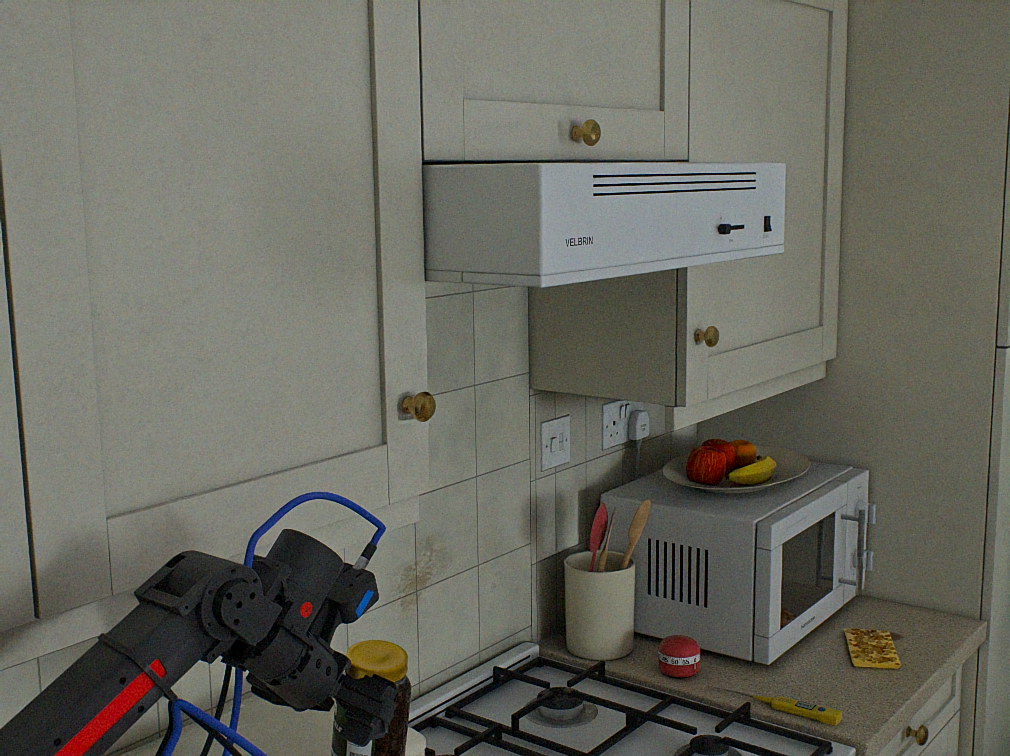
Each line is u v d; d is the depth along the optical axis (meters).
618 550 2.134
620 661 2.044
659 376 1.869
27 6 0.934
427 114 1.314
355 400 1.277
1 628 0.966
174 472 1.097
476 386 1.915
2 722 1.306
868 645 2.073
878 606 2.284
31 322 0.962
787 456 2.309
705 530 2.020
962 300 2.151
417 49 1.291
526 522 2.061
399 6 1.263
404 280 1.309
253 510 1.167
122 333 1.039
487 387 1.938
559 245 1.262
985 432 2.159
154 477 1.080
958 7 2.083
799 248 2.147
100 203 1.010
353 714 1.034
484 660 2.001
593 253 1.315
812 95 2.130
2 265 0.937
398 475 1.332
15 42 0.929
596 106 1.589
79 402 1.003
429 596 1.870
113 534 1.042
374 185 1.268
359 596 1.051
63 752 0.826
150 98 1.040
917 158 2.164
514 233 1.255
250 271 1.146
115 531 1.044
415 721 1.811
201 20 1.074
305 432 1.224
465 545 1.931
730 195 1.559
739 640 2.011
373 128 1.258
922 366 2.213
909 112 2.161
